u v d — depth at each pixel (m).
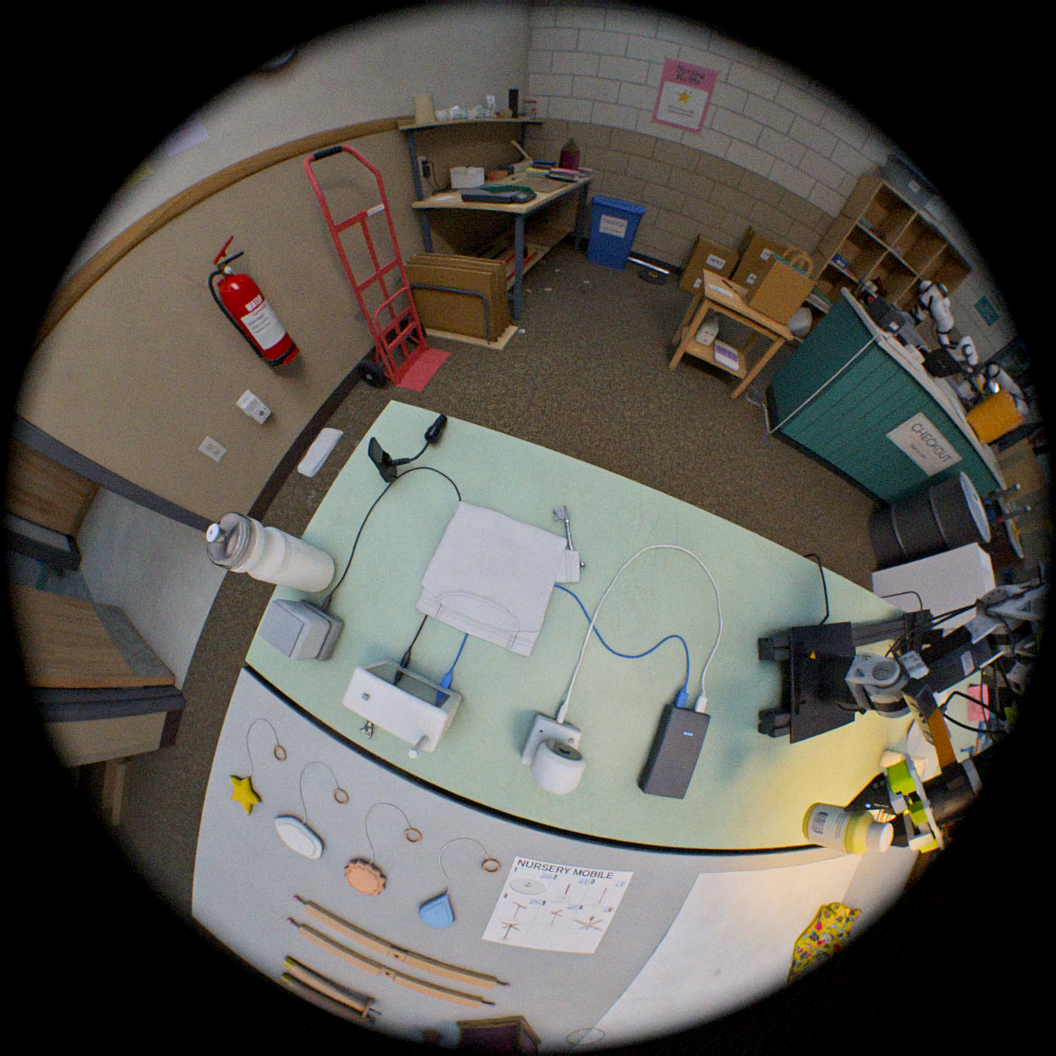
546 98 1.137
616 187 1.745
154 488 0.623
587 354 1.685
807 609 0.436
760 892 0.231
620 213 1.721
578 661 0.398
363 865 0.252
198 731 0.784
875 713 0.349
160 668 0.810
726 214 1.574
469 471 0.502
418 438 0.523
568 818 0.314
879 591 1.162
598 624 0.420
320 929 0.185
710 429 1.528
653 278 2.171
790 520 1.344
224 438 0.868
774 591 0.448
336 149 0.516
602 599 0.430
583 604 0.430
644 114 1.080
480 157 1.307
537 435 1.429
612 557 0.459
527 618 0.409
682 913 0.233
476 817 0.309
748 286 1.842
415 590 0.425
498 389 1.532
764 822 0.293
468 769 0.336
